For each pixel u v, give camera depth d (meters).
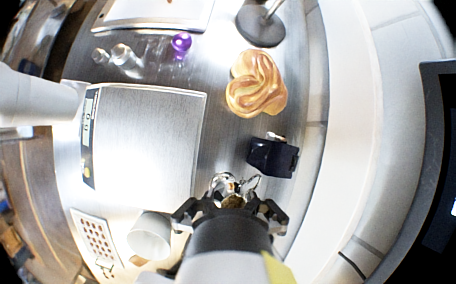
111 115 0.183
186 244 0.283
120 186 0.196
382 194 0.124
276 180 0.337
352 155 0.164
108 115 0.182
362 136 0.149
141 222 0.228
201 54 0.268
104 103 0.177
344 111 0.185
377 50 0.128
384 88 0.132
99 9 0.176
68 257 0.817
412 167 0.080
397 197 0.095
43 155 0.745
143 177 0.205
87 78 0.210
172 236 0.294
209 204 0.165
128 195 0.201
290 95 0.323
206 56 0.271
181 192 0.221
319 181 0.223
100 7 0.176
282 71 0.312
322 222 0.189
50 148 0.786
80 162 0.206
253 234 0.089
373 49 0.123
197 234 0.096
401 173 0.098
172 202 0.220
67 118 0.178
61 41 0.635
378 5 0.077
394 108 0.117
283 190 0.346
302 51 0.321
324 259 0.151
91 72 0.211
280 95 0.271
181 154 0.216
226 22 0.269
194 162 0.238
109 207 0.251
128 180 0.199
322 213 0.196
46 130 0.747
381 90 0.131
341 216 0.157
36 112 0.085
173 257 0.300
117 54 0.179
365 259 0.104
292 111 0.328
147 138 0.202
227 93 0.271
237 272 0.052
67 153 0.212
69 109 0.174
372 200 0.140
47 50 0.465
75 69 0.194
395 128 0.116
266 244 0.084
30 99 0.065
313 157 0.308
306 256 0.192
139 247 0.225
